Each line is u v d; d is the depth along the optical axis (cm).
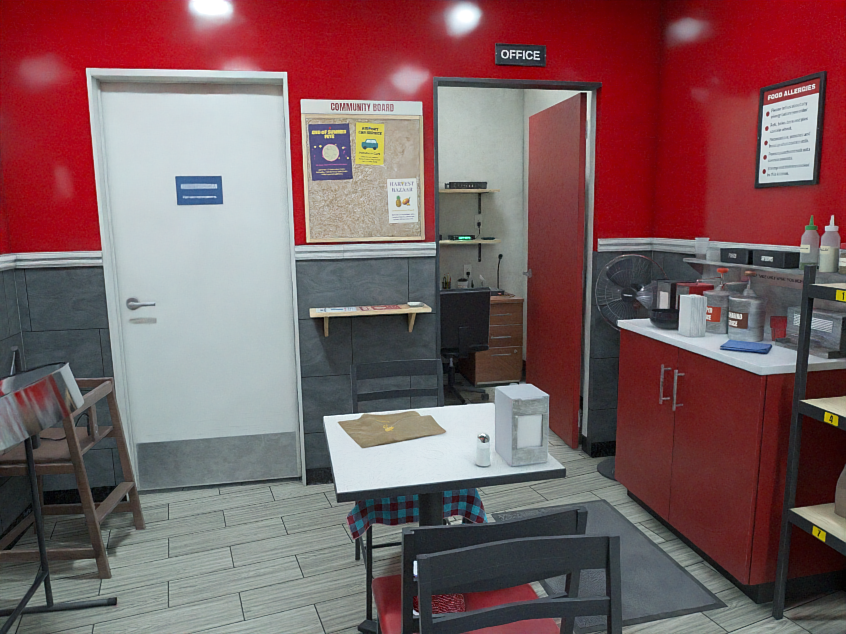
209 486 327.9
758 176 262.6
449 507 214.9
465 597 151.3
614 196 338.4
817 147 230.7
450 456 170.5
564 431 381.3
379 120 305.6
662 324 268.4
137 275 304.0
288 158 300.5
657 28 328.4
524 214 543.8
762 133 259.3
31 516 267.8
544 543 110.5
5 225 278.2
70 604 222.8
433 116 312.3
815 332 221.5
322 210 307.0
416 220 316.9
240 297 315.5
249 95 301.4
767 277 258.1
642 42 327.9
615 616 111.0
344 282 316.5
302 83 297.5
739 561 219.1
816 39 230.0
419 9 302.8
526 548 110.3
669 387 258.2
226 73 288.9
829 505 206.6
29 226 283.4
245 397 323.9
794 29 240.1
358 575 244.4
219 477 327.6
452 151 526.8
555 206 381.1
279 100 304.5
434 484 154.0
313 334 317.5
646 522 282.7
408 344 328.3
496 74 315.3
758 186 262.3
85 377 298.6
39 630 211.6
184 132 298.1
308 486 326.8
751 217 269.6
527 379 448.3
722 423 225.6
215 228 307.9
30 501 290.0
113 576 244.7
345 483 154.1
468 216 538.4
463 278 536.6
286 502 308.5
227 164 304.3
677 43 315.2
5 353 273.0
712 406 230.9
